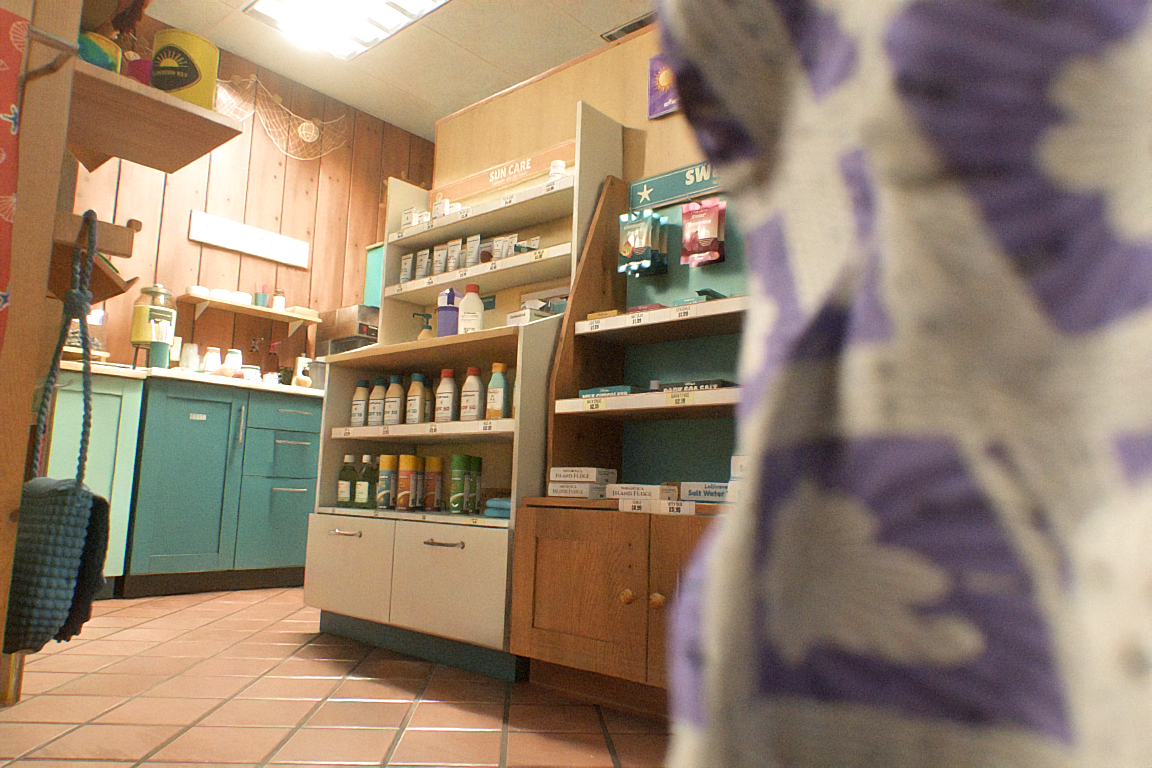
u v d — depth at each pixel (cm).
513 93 279.1
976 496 11.6
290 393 366.3
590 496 186.3
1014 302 10.5
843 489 12.1
